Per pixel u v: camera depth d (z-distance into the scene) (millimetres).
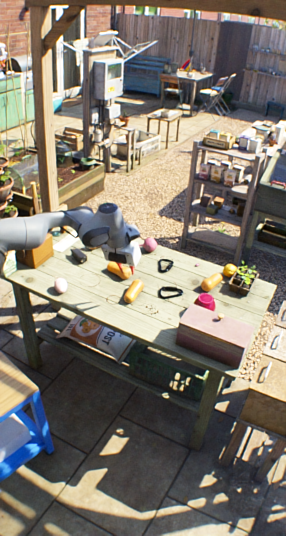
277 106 7779
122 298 1775
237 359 1446
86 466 1850
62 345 2202
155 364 2121
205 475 1843
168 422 2096
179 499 1733
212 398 1657
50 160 2118
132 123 6634
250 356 2525
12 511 1613
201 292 1840
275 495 1753
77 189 3911
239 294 1843
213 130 2936
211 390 1631
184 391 1955
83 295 1776
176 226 3815
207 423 1775
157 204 4173
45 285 1816
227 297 1820
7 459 1690
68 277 1874
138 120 6810
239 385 2325
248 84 7815
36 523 1586
